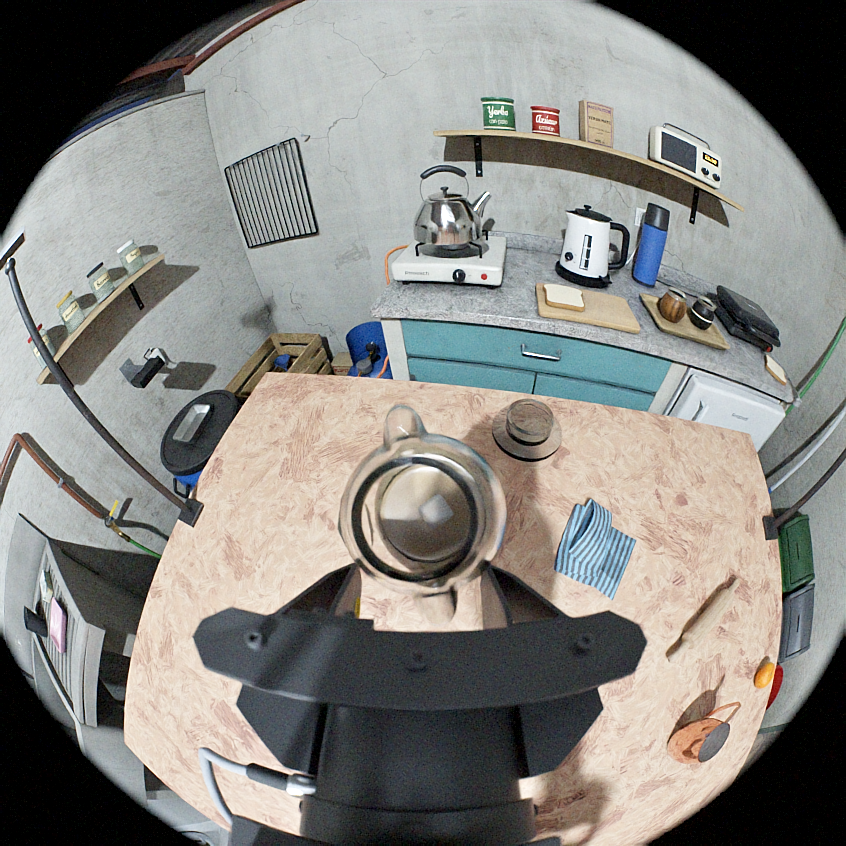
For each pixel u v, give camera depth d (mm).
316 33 301
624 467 564
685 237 690
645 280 783
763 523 398
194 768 200
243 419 752
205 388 1230
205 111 542
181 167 652
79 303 495
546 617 102
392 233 1078
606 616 62
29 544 310
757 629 263
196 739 258
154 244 734
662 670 308
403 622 440
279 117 664
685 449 565
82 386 597
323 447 668
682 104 247
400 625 437
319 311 1483
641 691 296
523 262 902
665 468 546
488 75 474
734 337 633
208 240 996
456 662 56
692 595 375
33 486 380
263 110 622
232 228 1101
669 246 753
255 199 1001
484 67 447
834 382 394
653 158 479
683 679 279
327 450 662
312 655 55
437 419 686
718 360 565
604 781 193
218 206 961
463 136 687
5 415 240
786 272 465
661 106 316
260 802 186
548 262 902
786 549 563
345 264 1236
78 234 361
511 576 117
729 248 605
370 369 1246
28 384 342
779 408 516
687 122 306
